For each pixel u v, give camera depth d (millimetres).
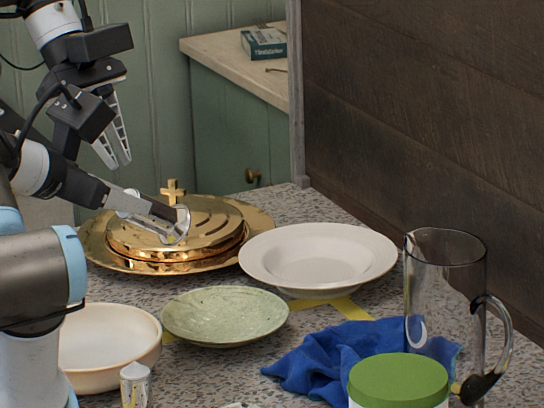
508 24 2029
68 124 1747
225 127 3127
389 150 2399
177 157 3324
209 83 3153
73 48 1823
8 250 1408
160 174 3319
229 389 2034
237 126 3073
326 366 2040
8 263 1401
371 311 2233
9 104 3100
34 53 3089
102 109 1748
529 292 2114
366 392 1674
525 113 2035
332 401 1973
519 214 2097
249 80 2940
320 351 2042
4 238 1423
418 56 2259
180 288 2324
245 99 3012
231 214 2456
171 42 3226
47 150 1743
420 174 2325
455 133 2208
